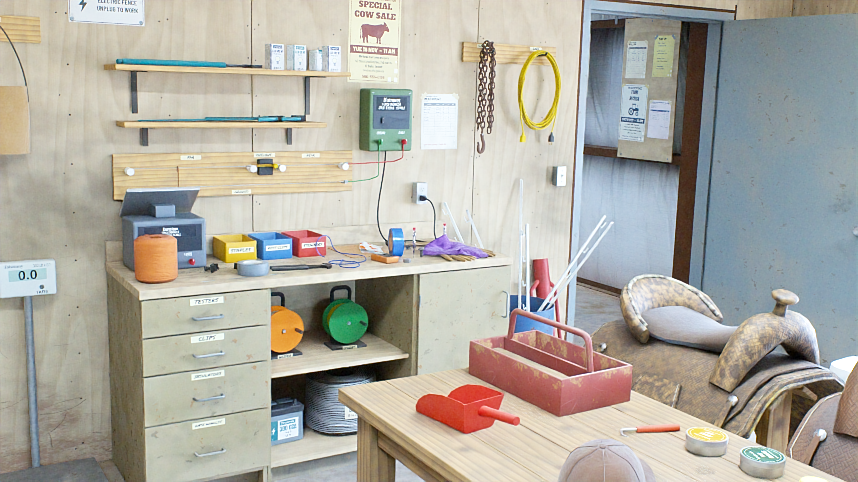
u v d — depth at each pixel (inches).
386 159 176.51
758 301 214.59
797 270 205.14
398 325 161.99
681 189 237.67
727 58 217.32
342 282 174.94
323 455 152.45
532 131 193.67
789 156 204.87
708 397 94.89
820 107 197.57
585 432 85.62
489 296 164.19
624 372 93.39
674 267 241.56
